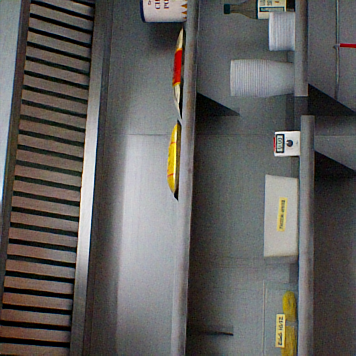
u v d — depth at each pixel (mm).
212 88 3024
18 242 2981
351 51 2992
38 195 2814
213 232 2897
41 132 2850
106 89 3043
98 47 2992
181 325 2558
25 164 3049
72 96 2938
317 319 2782
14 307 2926
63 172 3023
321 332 2770
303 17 2664
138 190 2967
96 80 2963
